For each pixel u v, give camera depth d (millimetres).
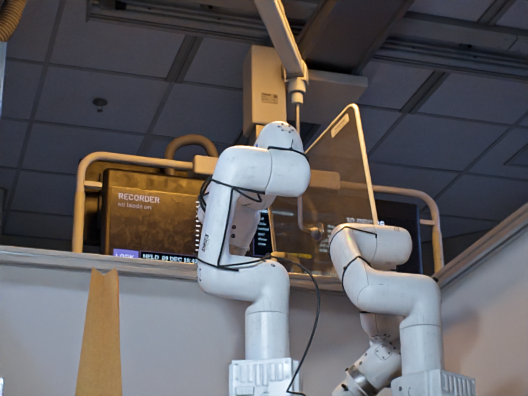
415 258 4839
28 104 5824
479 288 3086
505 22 5182
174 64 5454
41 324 3019
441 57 5301
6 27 3904
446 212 7160
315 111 5098
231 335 3164
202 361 3111
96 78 5591
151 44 5315
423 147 6328
